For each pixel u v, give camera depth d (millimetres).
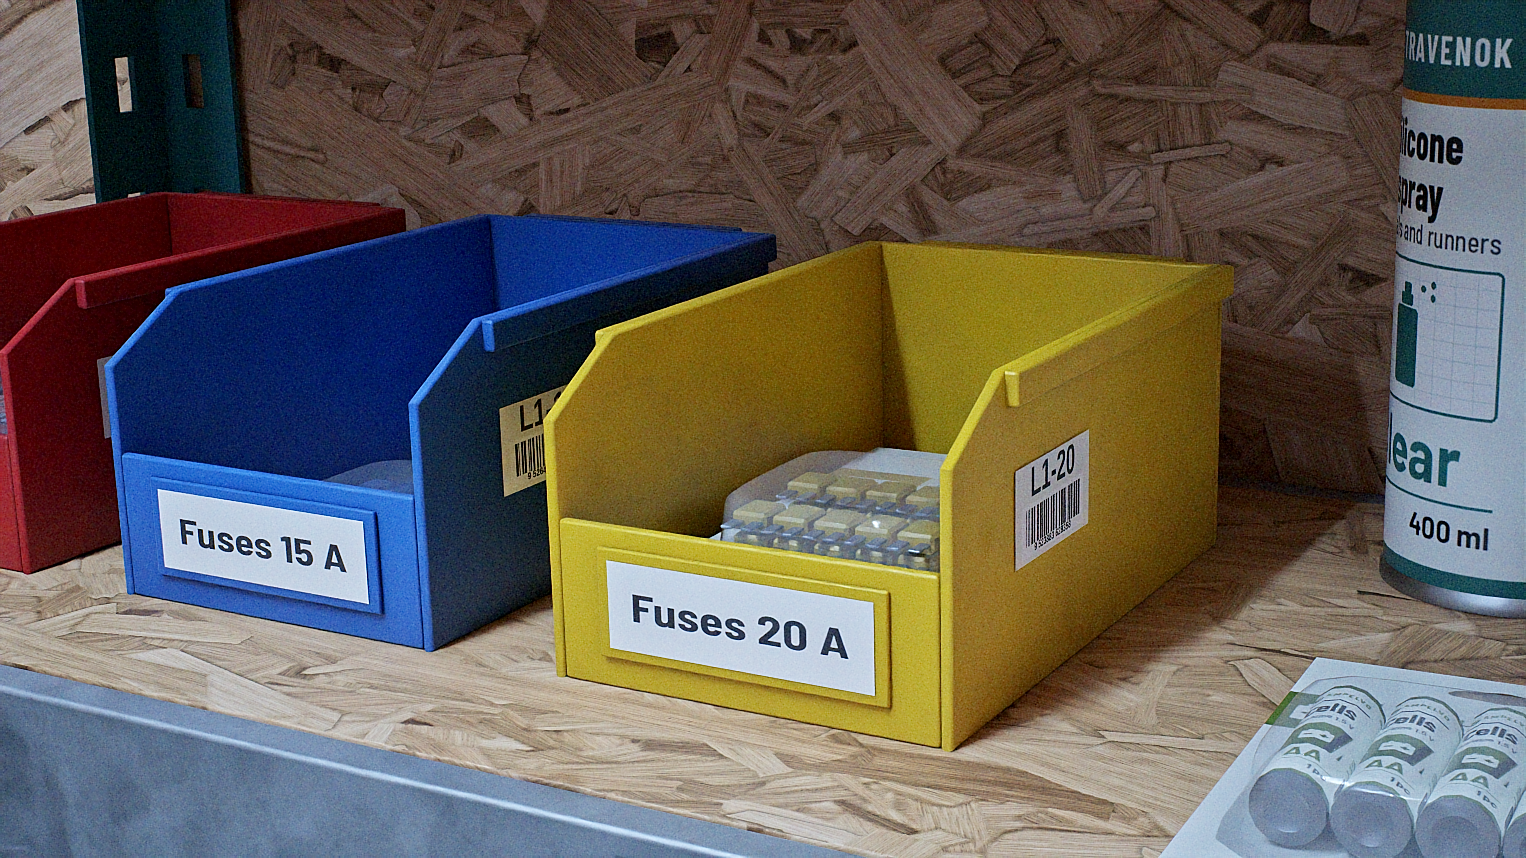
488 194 787
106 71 820
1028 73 674
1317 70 629
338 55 807
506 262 691
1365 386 643
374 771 462
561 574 505
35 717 512
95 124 818
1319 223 639
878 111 702
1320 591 556
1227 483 654
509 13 765
